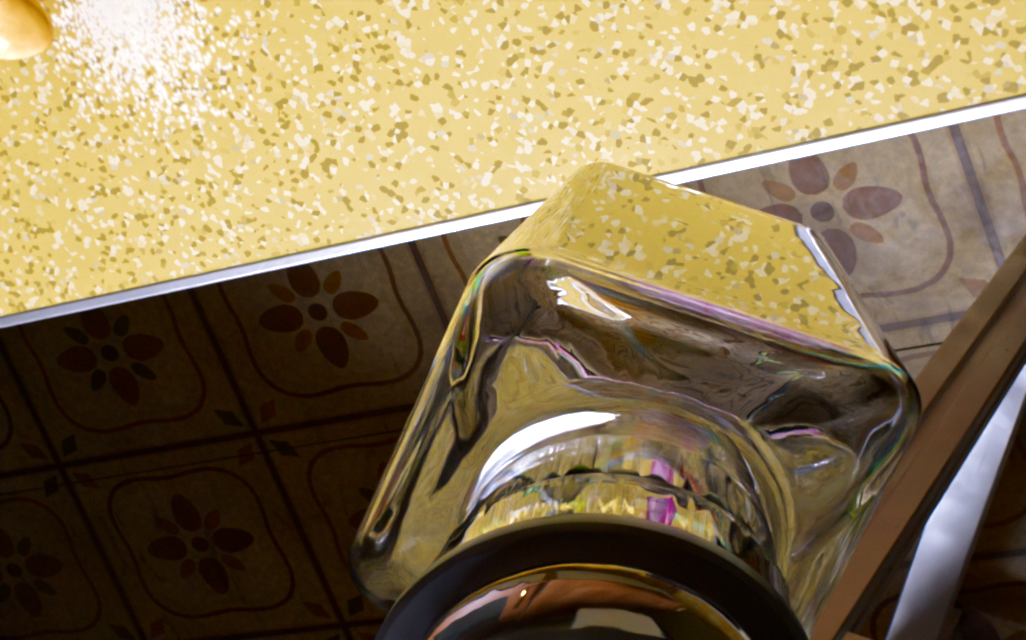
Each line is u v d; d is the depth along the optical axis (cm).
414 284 167.3
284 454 179.8
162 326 179.5
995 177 144.2
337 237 59.6
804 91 52.1
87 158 62.1
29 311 65.4
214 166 60.4
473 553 14.0
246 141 59.6
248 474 182.4
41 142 62.6
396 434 174.1
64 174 62.7
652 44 53.3
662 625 13.7
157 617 193.8
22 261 64.8
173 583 191.3
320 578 183.9
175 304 178.0
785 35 51.7
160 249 62.4
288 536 183.4
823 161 148.8
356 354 172.4
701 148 53.9
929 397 104.2
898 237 148.8
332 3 56.6
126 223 62.5
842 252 151.0
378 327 170.4
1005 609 157.5
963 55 50.1
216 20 58.3
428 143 57.1
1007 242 145.7
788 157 52.9
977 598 158.1
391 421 173.7
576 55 54.3
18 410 190.3
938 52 50.4
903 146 145.9
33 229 64.1
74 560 195.2
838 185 149.1
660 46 53.2
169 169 61.1
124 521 190.6
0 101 62.6
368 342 171.4
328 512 180.5
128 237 62.7
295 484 180.7
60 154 62.5
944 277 148.6
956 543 141.5
